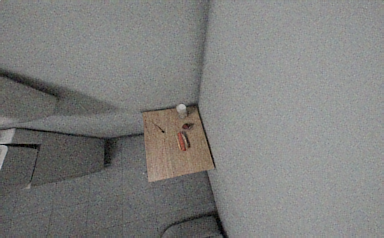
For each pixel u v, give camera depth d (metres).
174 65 0.415
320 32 0.084
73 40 0.278
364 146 0.076
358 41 0.068
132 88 0.505
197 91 0.634
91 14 0.237
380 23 0.060
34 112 0.375
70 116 0.662
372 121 0.070
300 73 0.104
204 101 0.550
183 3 0.245
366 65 0.068
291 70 0.111
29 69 0.332
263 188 0.211
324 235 0.117
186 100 0.724
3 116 0.313
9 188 0.601
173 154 0.669
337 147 0.090
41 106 0.397
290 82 0.115
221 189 0.653
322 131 0.097
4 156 0.606
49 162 0.794
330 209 0.106
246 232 0.375
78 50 0.303
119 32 0.278
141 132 1.391
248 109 0.199
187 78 0.504
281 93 0.128
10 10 0.211
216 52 0.277
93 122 0.812
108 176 1.300
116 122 0.894
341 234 0.101
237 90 0.221
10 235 1.056
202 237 0.862
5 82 0.327
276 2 0.110
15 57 0.293
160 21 0.271
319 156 0.104
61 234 1.085
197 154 0.680
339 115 0.084
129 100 0.602
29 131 0.722
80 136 1.066
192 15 0.270
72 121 0.734
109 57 0.339
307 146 0.113
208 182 1.358
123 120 0.878
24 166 0.672
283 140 0.140
